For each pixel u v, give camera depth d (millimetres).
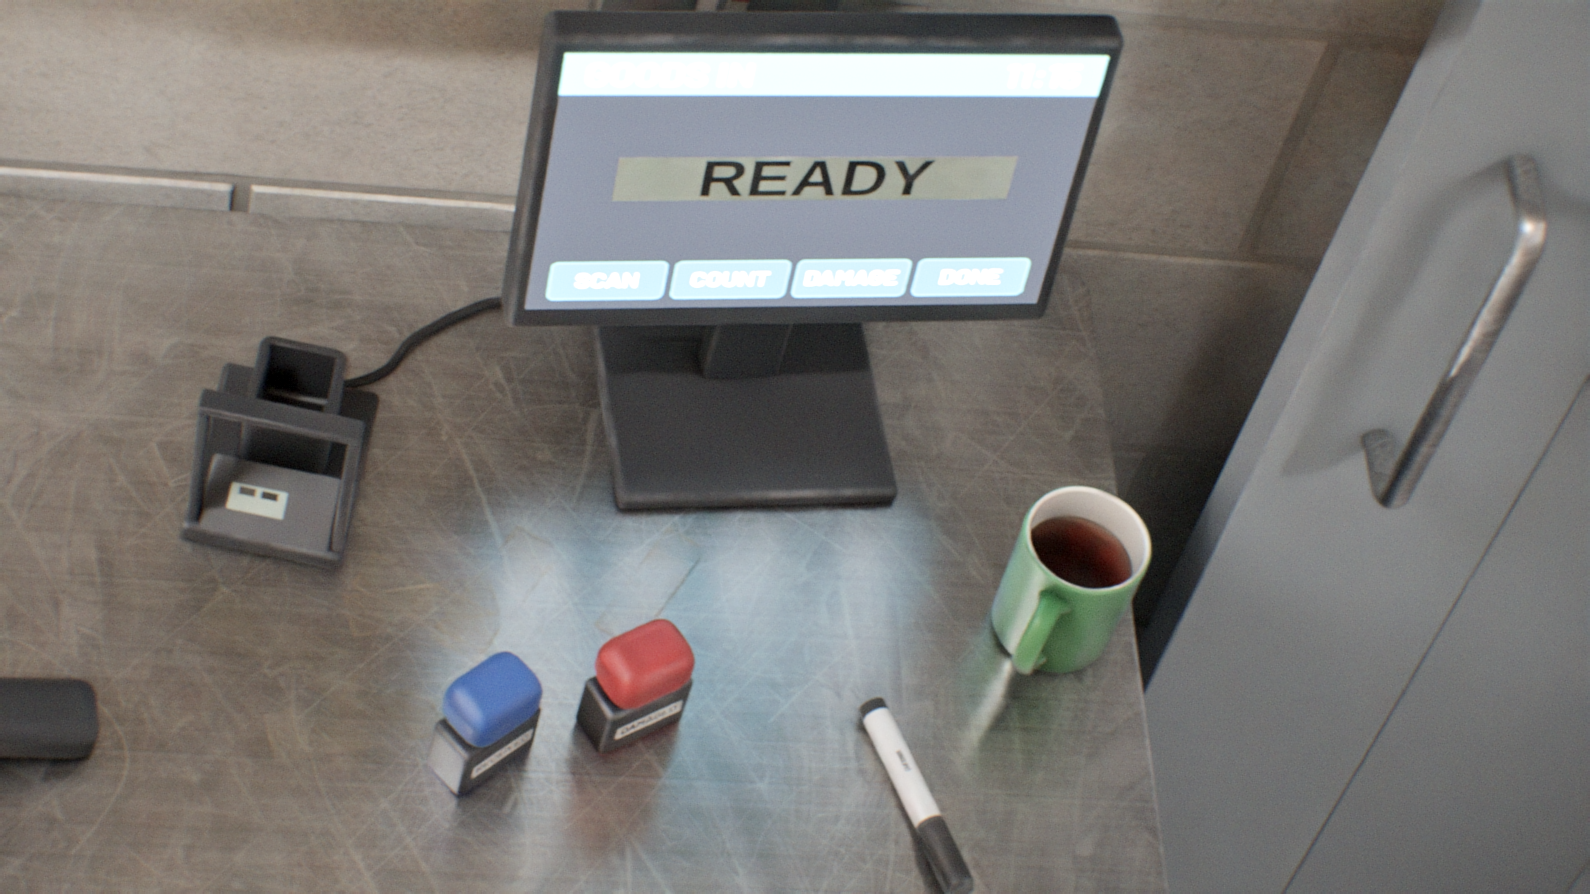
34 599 2242
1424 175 2266
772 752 2276
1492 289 2269
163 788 2183
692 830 2234
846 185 2233
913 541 2389
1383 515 2558
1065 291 2534
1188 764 2811
